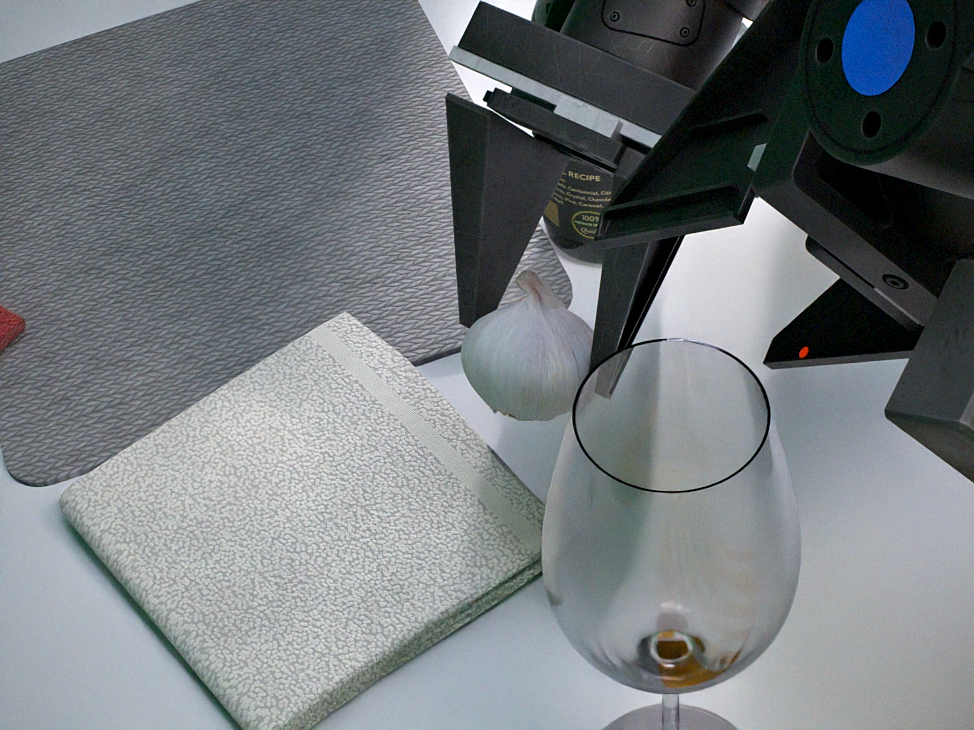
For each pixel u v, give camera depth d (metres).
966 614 0.765
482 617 0.784
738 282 0.888
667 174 0.612
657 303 0.884
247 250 0.921
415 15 1.022
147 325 0.896
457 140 0.671
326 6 1.033
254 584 0.778
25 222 0.947
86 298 0.910
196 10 1.041
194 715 0.765
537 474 0.828
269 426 0.827
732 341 0.866
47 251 0.932
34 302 0.911
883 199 0.551
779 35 0.588
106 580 0.810
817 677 0.753
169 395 0.868
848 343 0.624
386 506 0.798
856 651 0.759
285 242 0.922
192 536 0.795
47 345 0.893
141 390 0.871
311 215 0.932
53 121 0.993
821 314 0.645
